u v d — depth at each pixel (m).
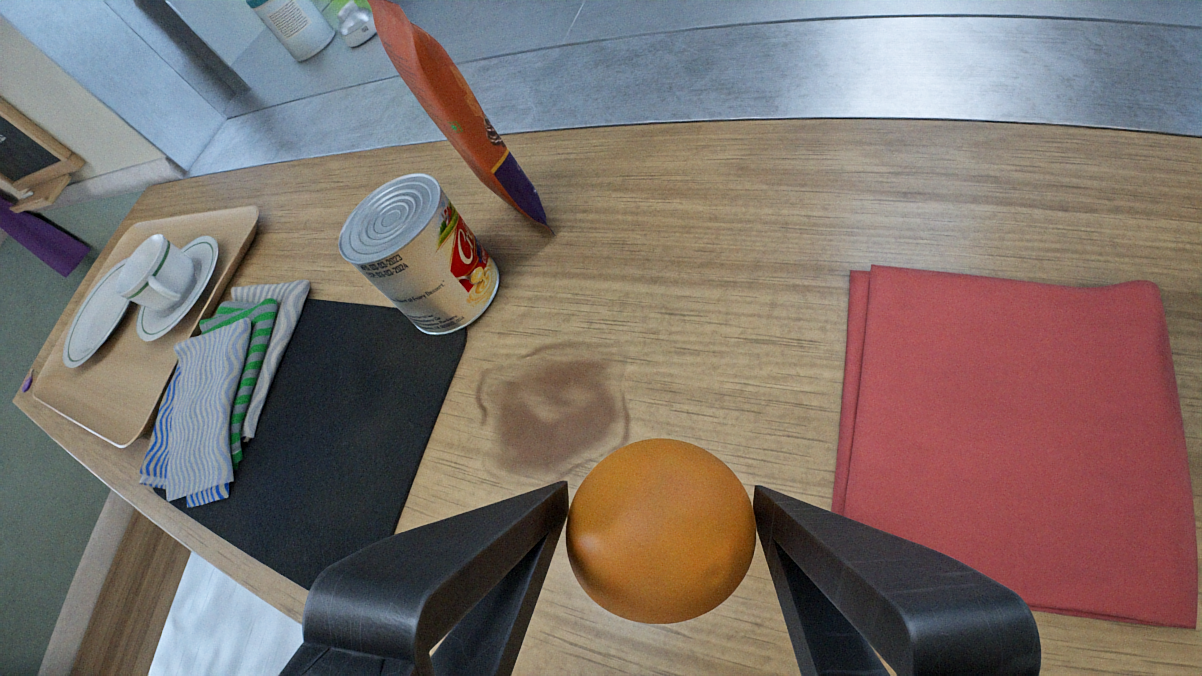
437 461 0.325
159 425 0.415
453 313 0.352
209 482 0.362
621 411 0.303
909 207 0.308
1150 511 0.182
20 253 1.316
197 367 0.420
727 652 0.226
